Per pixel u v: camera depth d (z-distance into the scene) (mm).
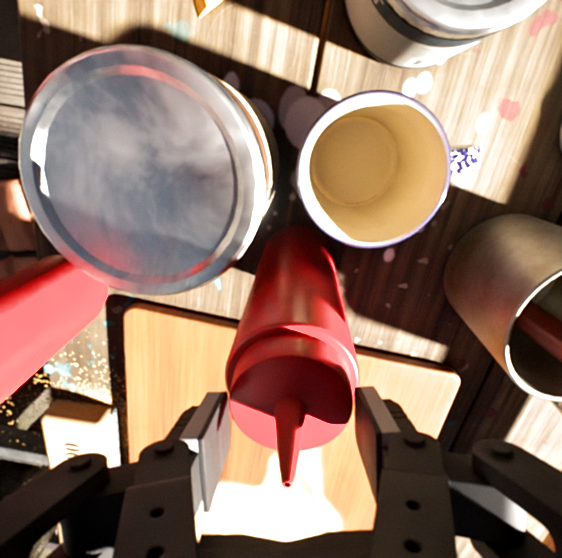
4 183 1002
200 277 174
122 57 139
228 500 394
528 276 200
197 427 104
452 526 55
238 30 237
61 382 357
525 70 239
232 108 146
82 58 140
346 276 302
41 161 158
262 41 239
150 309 309
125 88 146
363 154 259
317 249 237
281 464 109
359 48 239
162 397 341
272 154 209
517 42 233
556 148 257
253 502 392
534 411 349
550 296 293
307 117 256
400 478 68
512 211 276
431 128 178
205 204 164
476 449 84
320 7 231
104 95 148
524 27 230
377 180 265
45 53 246
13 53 535
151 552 53
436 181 191
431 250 291
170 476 79
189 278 175
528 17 228
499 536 79
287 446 114
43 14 237
